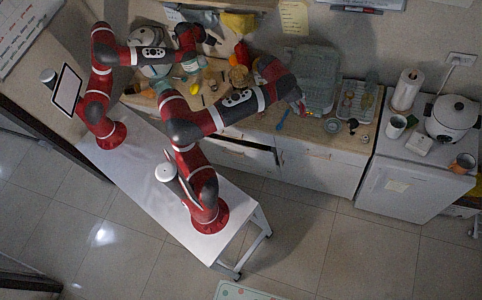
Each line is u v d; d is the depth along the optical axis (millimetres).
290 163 2101
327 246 2276
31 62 1818
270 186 2555
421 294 2042
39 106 1931
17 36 1695
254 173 2516
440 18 1359
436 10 1333
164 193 1789
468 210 2062
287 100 1393
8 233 2726
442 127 1510
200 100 1984
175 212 1726
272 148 2000
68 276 2466
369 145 1672
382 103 1901
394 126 1691
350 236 2283
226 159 2277
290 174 2277
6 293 1978
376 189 1911
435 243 2169
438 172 1553
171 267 2379
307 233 2341
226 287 2252
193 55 1626
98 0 2013
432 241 2178
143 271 2396
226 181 1764
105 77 1755
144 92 2030
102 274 2433
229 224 1650
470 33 1371
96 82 1743
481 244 2118
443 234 2187
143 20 2048
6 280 1953
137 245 2498
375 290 2097
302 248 2297
